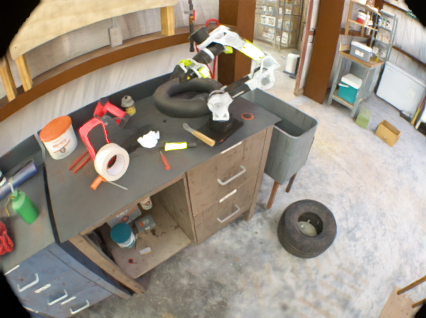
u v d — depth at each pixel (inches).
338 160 84.10
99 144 26.98
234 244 58.75
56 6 19.57
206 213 43.08
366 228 60.72
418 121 106.89
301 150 52.24
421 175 78.69
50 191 25.74
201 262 54.61
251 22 50.48
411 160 86.68
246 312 44.78
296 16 186.88
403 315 35.44
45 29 20.86
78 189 26.50
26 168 26.02
